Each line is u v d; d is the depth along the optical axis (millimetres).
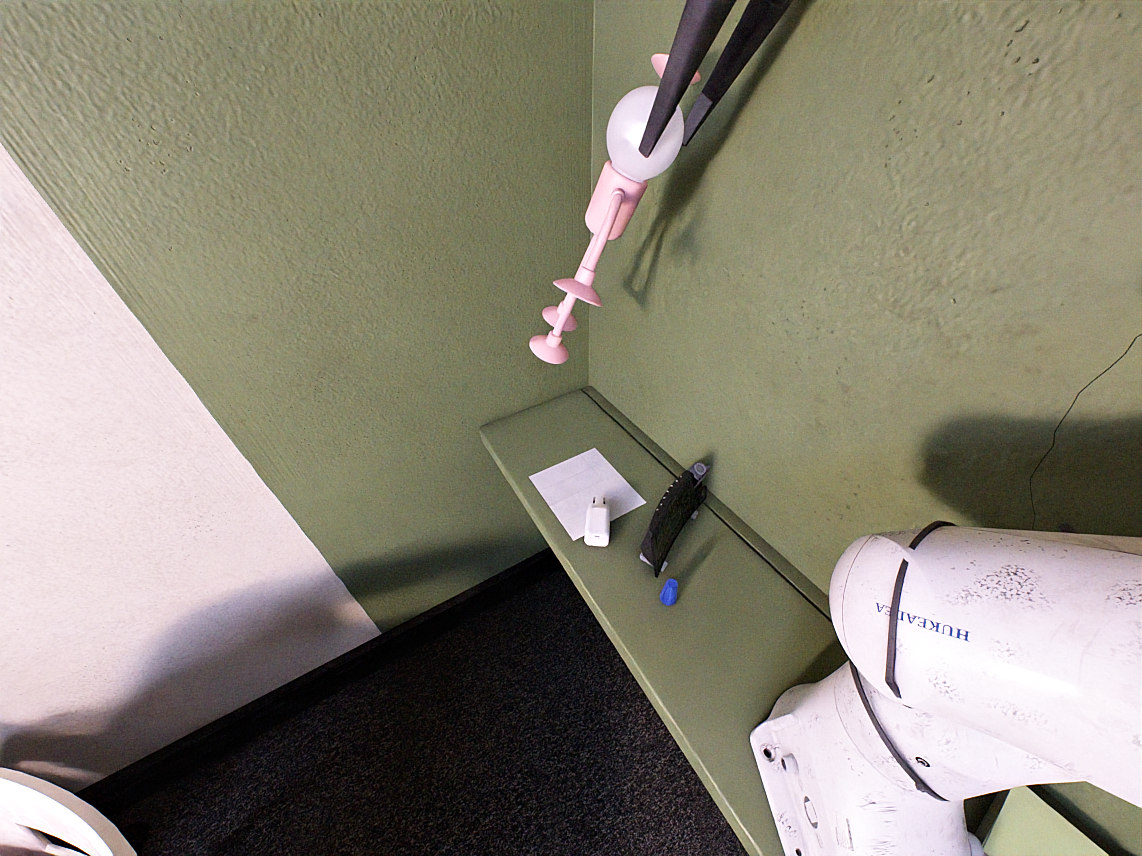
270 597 892
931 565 219
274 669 1027
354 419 757
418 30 508
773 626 568
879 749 331
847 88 370
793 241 460
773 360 537
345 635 1092
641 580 624
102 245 475
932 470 420
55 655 721
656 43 520
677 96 327
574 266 811
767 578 620
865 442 470
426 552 1070
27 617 662
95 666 772
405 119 550
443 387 815
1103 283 285
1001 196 312
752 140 459
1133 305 278
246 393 640
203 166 481
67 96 407
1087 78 262
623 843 936
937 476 418
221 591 820
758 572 628
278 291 587
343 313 646
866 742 341
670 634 564
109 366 539
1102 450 313
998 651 190
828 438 508
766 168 457
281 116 490
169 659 849
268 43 453
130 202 467
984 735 278
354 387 723
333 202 561
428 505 978
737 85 452
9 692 716
